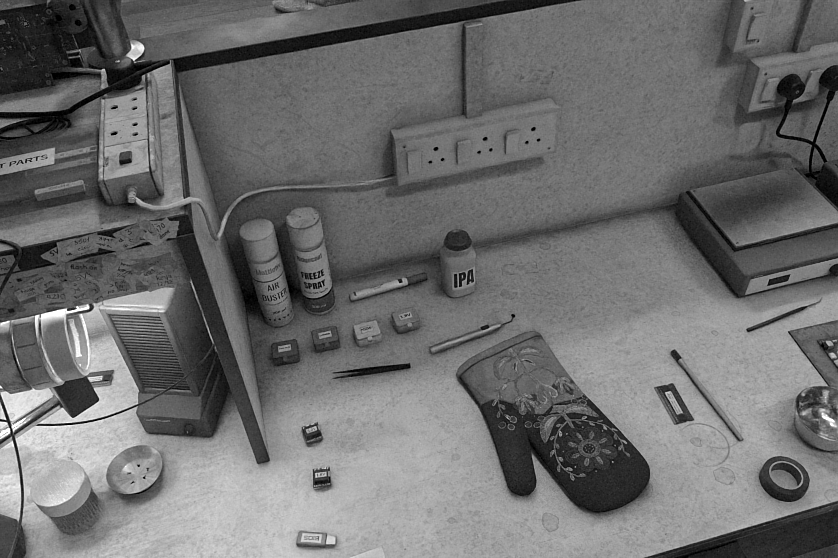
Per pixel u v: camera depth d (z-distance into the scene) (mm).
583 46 1174
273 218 1239
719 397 1153
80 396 995
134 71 908
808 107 1381
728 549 1038
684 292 1301
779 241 1291
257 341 1272
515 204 1355
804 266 1264
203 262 842
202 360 1057
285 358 1218
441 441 1124
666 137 1341
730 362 1196
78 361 916
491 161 1232
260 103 1098
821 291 1288
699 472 1069
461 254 1255
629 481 1041
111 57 1009
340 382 1206
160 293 1006
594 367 1202
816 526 1087
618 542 1006
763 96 1282
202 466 1114
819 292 1286
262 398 1192
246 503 1070
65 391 974
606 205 1415
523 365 1174
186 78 1045
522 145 1227
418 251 1370
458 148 1188
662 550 995
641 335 1242
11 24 952
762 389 1159
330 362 1234
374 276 1363
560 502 1048
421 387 1192
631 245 1385
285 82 1086
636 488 1037
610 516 1031
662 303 1286
